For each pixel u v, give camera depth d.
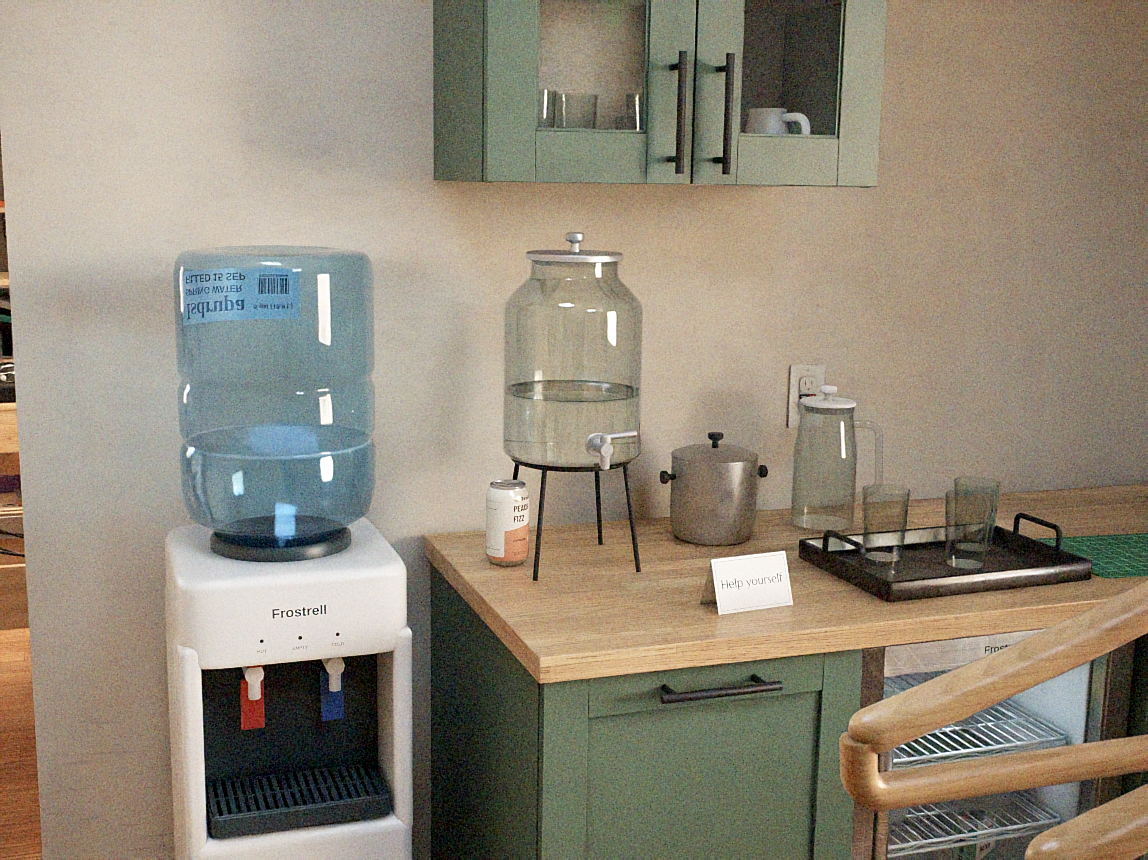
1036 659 0.405
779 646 1.832
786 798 1.915
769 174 2.068
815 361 2.493
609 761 1.813
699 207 2.366
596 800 1.817
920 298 2.541
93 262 2.063
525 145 1.938
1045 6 2.517
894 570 2.108
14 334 2.045
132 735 2.209
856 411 2.540
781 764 1.902
